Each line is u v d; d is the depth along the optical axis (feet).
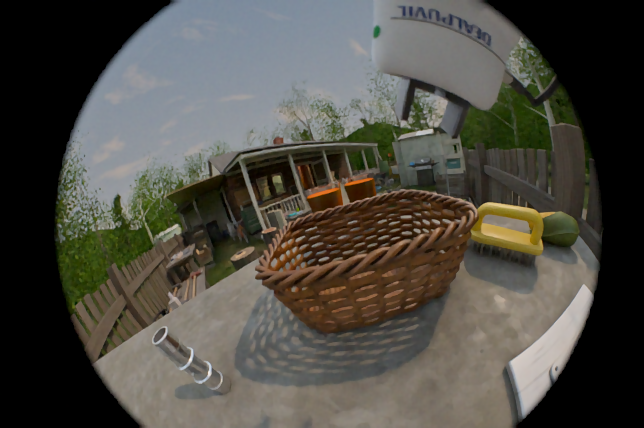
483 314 0.313
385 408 0.196
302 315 0.460
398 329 0.444
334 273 0.337
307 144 15.126
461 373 0.189
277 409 0.229
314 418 0.202
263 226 12.430
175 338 0.222
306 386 0.315
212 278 8.280
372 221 0.929
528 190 0.906
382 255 0.352
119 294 1.059
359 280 0.365
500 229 0.503
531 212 0.278
